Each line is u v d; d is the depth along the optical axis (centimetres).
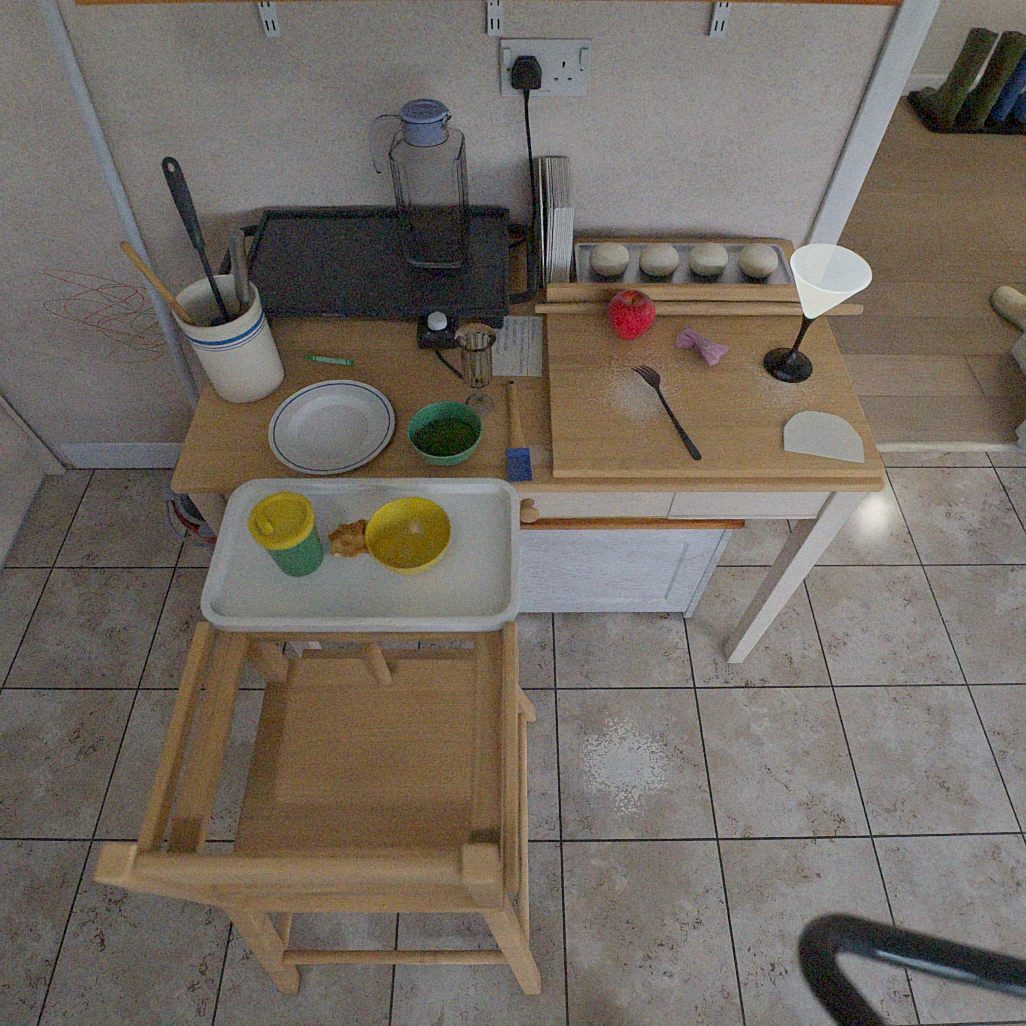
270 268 119.4
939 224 265.8
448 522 88.8
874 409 209.9
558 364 112.7
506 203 130.4
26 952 129.1
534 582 155.6
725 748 152.1
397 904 86.1
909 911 134.0
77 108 114.6
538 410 109.3
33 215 131.1
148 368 165.4
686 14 104.0
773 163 123.9
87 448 188.8
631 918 133.4
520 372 114.0
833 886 136.5
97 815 143.3
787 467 100.8
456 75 111.3
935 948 51.0
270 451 104.4
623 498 106.7
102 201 128.9
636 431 104.6
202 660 82.5
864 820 143.6
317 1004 125.2
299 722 99.0
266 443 105.3
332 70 110.4
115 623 168.3
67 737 152.5
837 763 150.2
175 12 103.1
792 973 128.2
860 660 163.8
